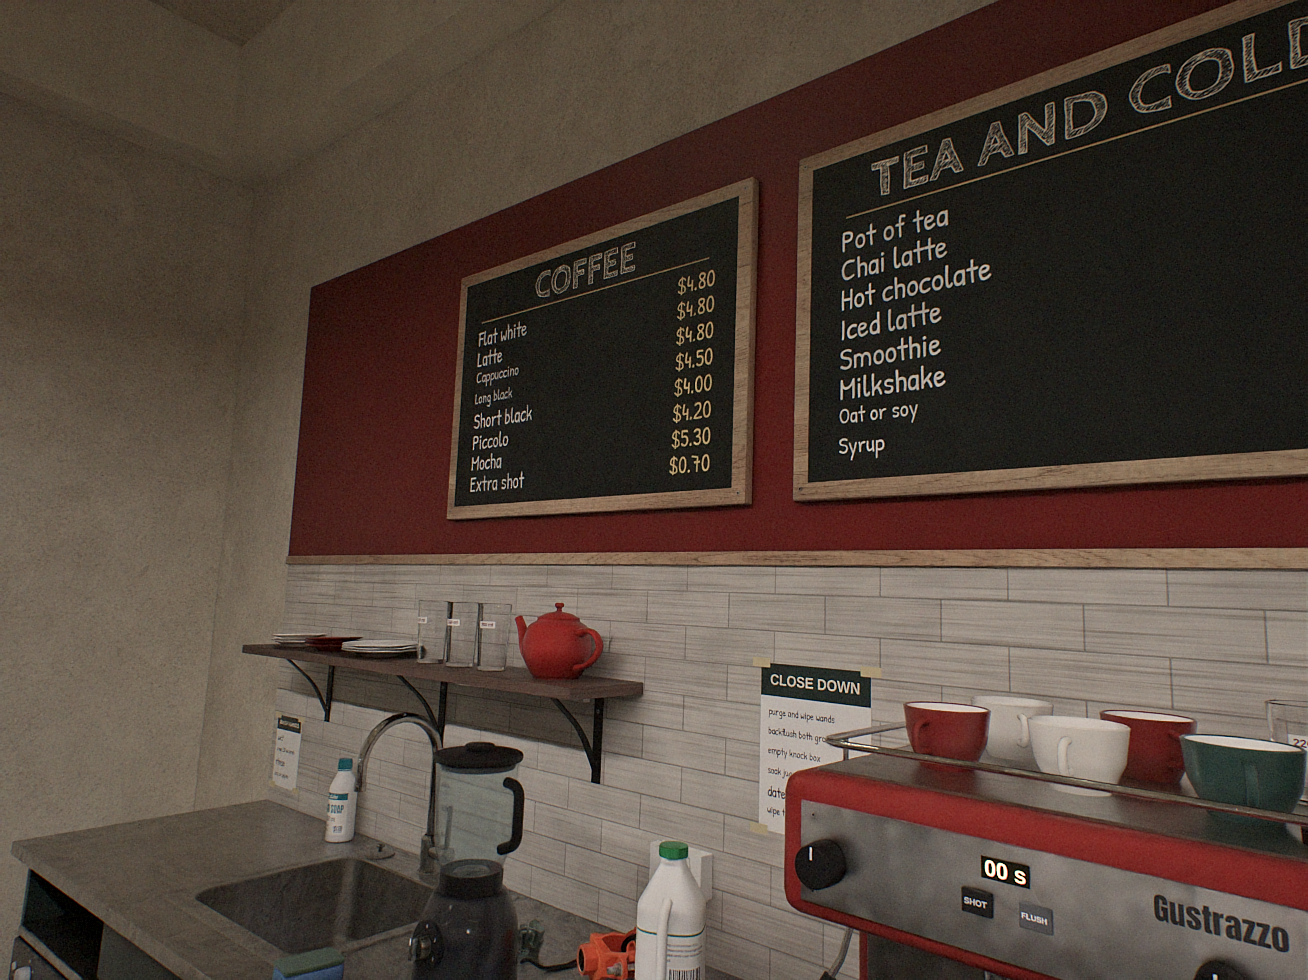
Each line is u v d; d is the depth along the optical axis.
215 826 2.322
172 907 1.747
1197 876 0.662
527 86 2.199
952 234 1.363
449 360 2.261
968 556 1.306
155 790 2.866
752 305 1.616
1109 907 0.694
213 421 3.058
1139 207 1.193
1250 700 1.074
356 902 2.051
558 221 2.035
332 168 2.837
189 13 2.909
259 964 1.496
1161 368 1.152
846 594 1.441
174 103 2.892
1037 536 1.251
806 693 1.468
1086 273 1.226
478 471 2.087
